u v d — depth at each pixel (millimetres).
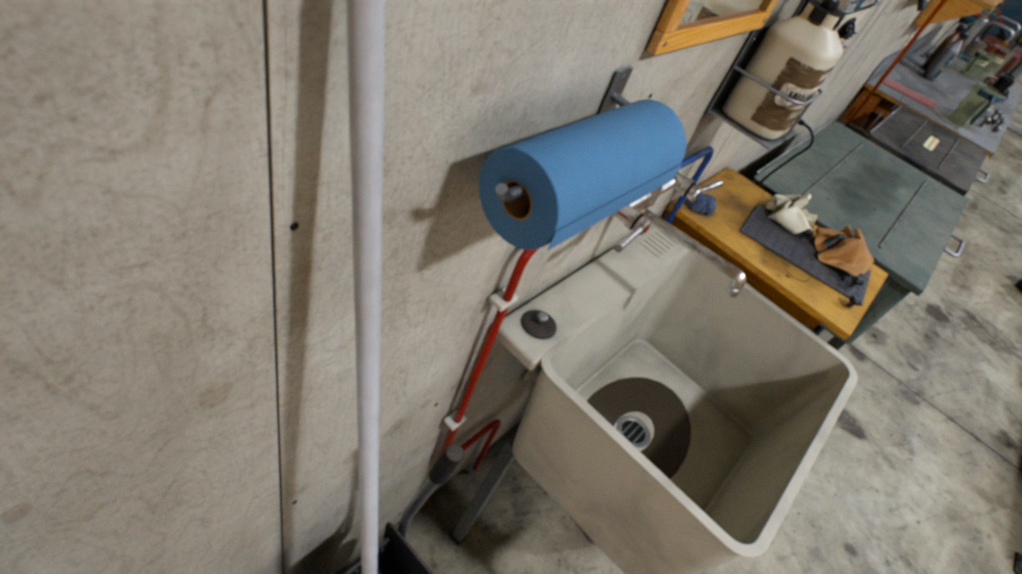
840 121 2743
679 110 1013
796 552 1864
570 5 569
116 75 310
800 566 1833
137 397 488
